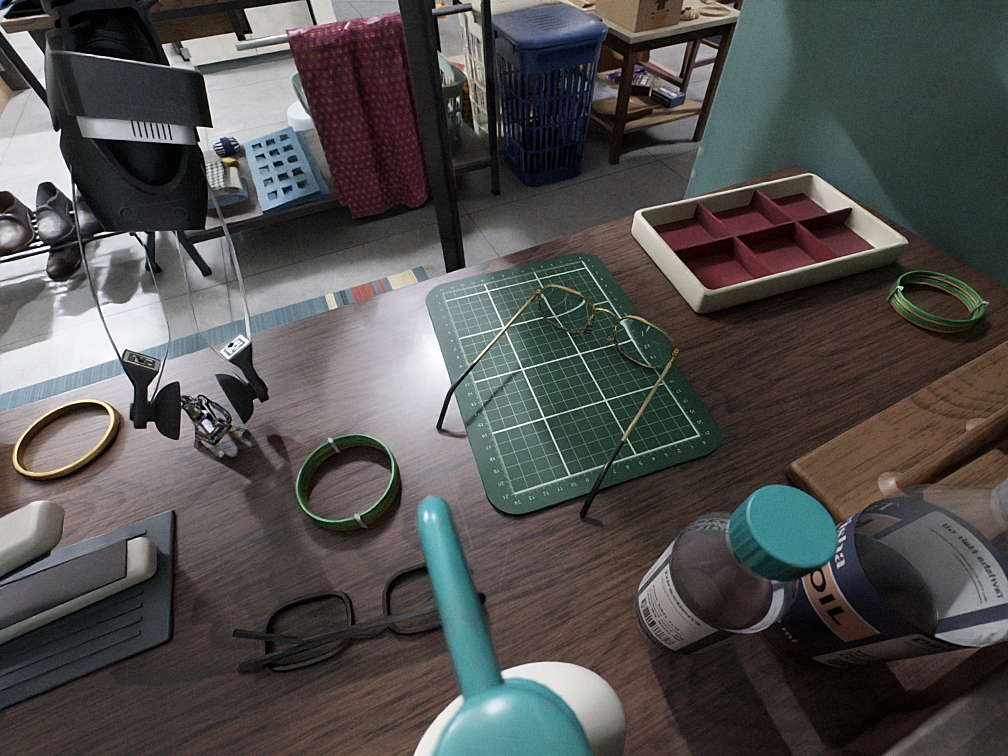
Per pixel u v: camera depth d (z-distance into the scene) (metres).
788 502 0.148
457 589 0.080
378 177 1.518
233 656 0.257
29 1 1.075
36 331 1.467
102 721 0.240
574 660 0.251
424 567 0.279
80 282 1.608
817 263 0.406
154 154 0.256
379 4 3.513
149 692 0.248
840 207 0.471
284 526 0.301
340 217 1.806
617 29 1.654
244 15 1.417
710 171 0.689
